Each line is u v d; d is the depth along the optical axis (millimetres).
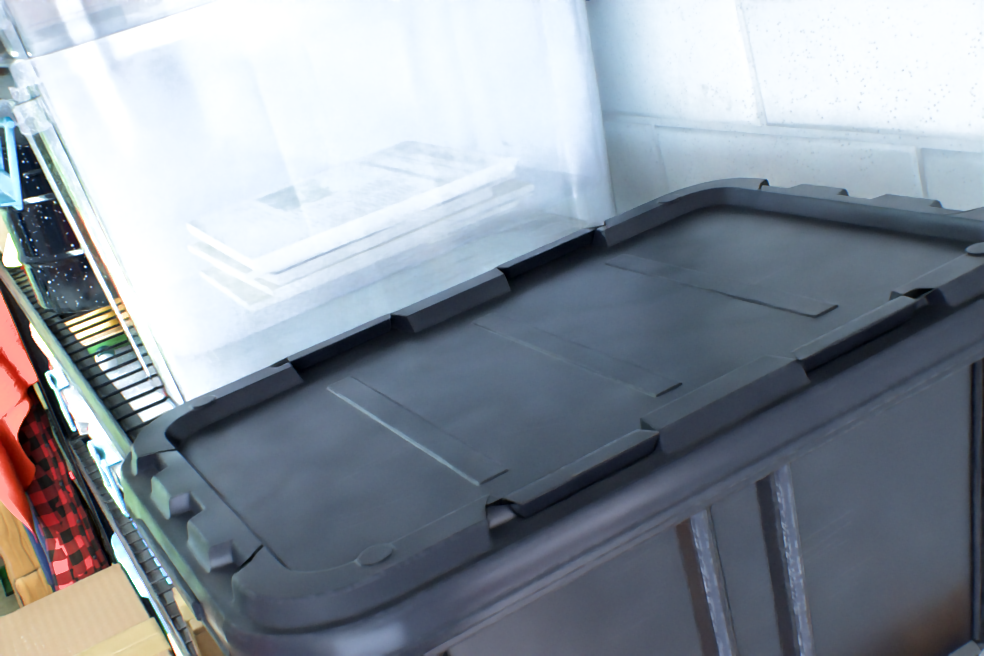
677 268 893
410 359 879
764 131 1270
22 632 853
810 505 727
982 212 796
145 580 2181
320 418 824
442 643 589
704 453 640
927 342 692
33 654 820
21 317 2909
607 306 866
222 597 636
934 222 817
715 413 654
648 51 1391
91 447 1809
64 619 853
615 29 1432
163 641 787
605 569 669
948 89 1028
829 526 739
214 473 788
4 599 5725
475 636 641
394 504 678
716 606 699
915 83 1057
